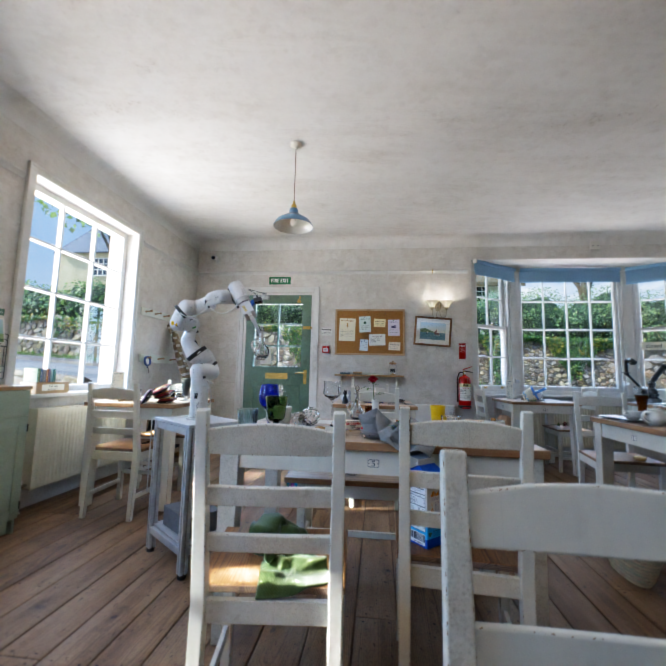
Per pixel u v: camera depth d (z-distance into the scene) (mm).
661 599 1735
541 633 416
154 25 1993
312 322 5017
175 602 1627
